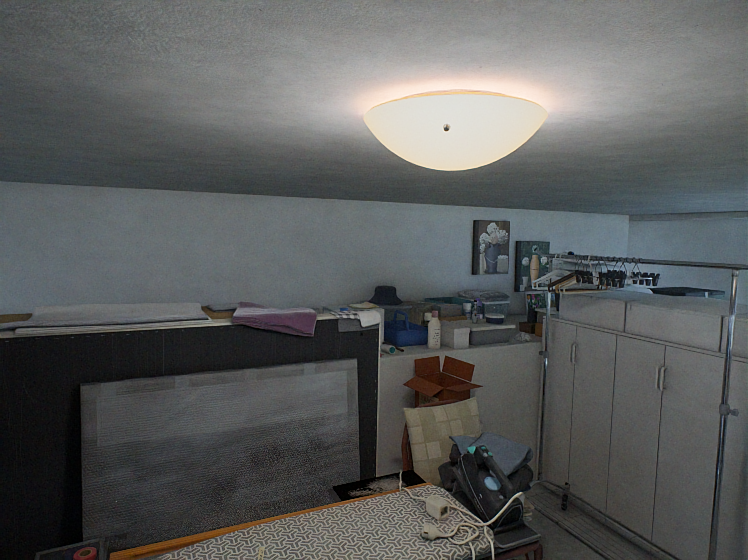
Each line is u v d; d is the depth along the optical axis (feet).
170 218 10.994
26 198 9.829
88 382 5.853
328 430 6.994
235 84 3.066
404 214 13.521
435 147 3.231
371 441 7.569
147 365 6.113
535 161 5.859
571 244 16.298
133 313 6.941
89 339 5.817
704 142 4.551
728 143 4.575
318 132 4.451
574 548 9.108
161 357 6.174
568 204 12.831
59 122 4.252
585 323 10.253
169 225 10.997
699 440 8.112
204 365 6.407
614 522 8.978
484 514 5.276
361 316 7.239
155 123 4.216
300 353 6.957
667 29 2.148
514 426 11.246
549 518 9.116
